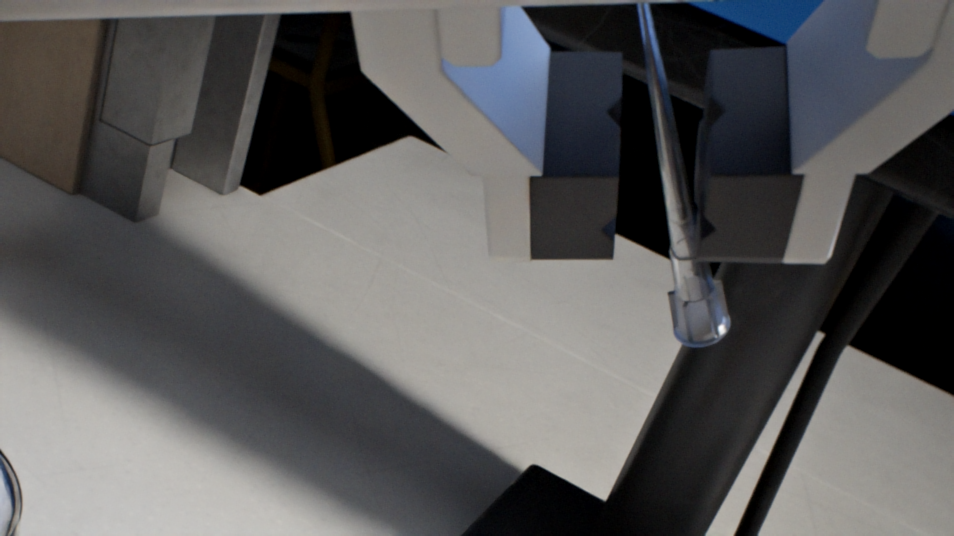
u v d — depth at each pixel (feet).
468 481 1.516
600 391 1.797
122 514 1.286
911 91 0.401
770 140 0.453
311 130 10.810
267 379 1.570
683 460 1.309
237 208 1.938
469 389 1.695
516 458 1.589
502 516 1.428
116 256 1.710
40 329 1.515
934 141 0.894
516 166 0.455
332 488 1.426
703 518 1.351
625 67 0.973
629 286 2.130
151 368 1.516
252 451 1.439
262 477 1.405
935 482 1.870
